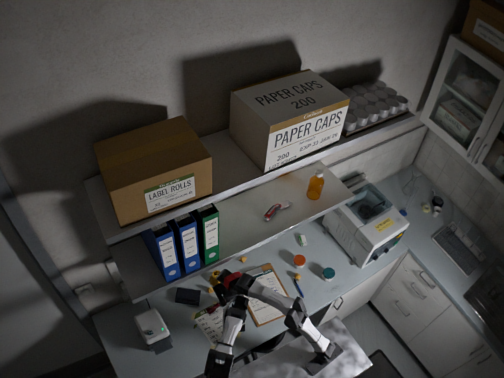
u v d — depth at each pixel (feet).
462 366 6.491
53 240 4.117
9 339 5.120
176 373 5.150
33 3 2.285
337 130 4.319
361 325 8.900
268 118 3.647
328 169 6.081
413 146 8.039
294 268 6.600
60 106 3.088
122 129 3.693
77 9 2.561
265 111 3.723
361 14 4.358
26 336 5.341
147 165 3.292
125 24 2.921
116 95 3.379
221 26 3.486
